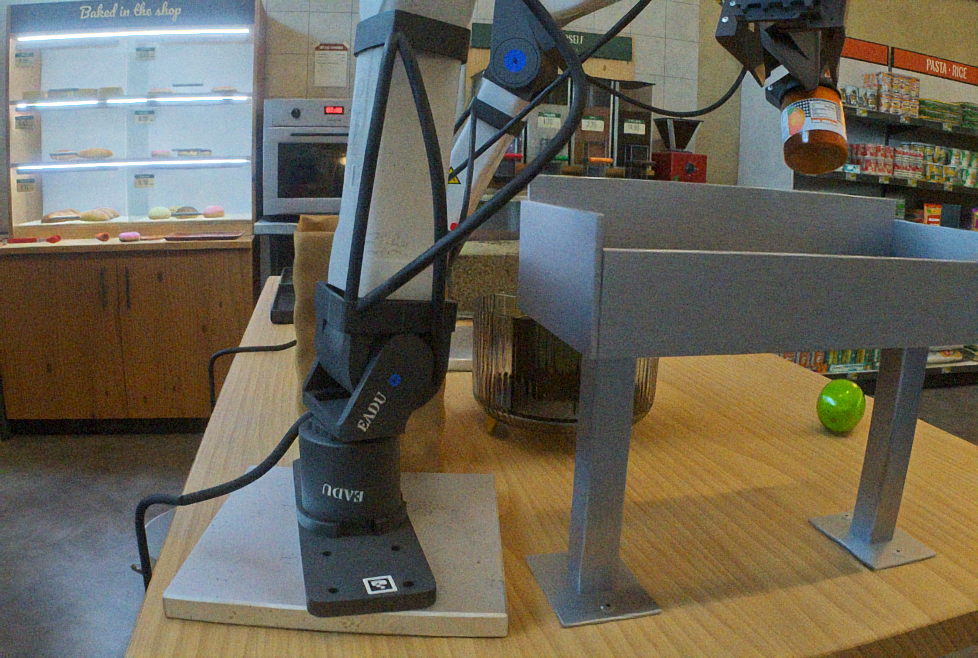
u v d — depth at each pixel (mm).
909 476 587
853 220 486
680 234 458
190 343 2823
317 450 423
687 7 3603
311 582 377
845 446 663
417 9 389
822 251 485
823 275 350
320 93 3313
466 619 373
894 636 370
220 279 2799
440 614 373
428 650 364
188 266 2760
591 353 330
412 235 416
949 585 411
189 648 348
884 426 454
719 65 3708
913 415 449
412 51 377
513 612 402
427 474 552
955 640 387
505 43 825
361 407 405
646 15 3566
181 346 2817
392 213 409
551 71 870
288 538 443
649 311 333
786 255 343
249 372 859
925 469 601
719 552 470
